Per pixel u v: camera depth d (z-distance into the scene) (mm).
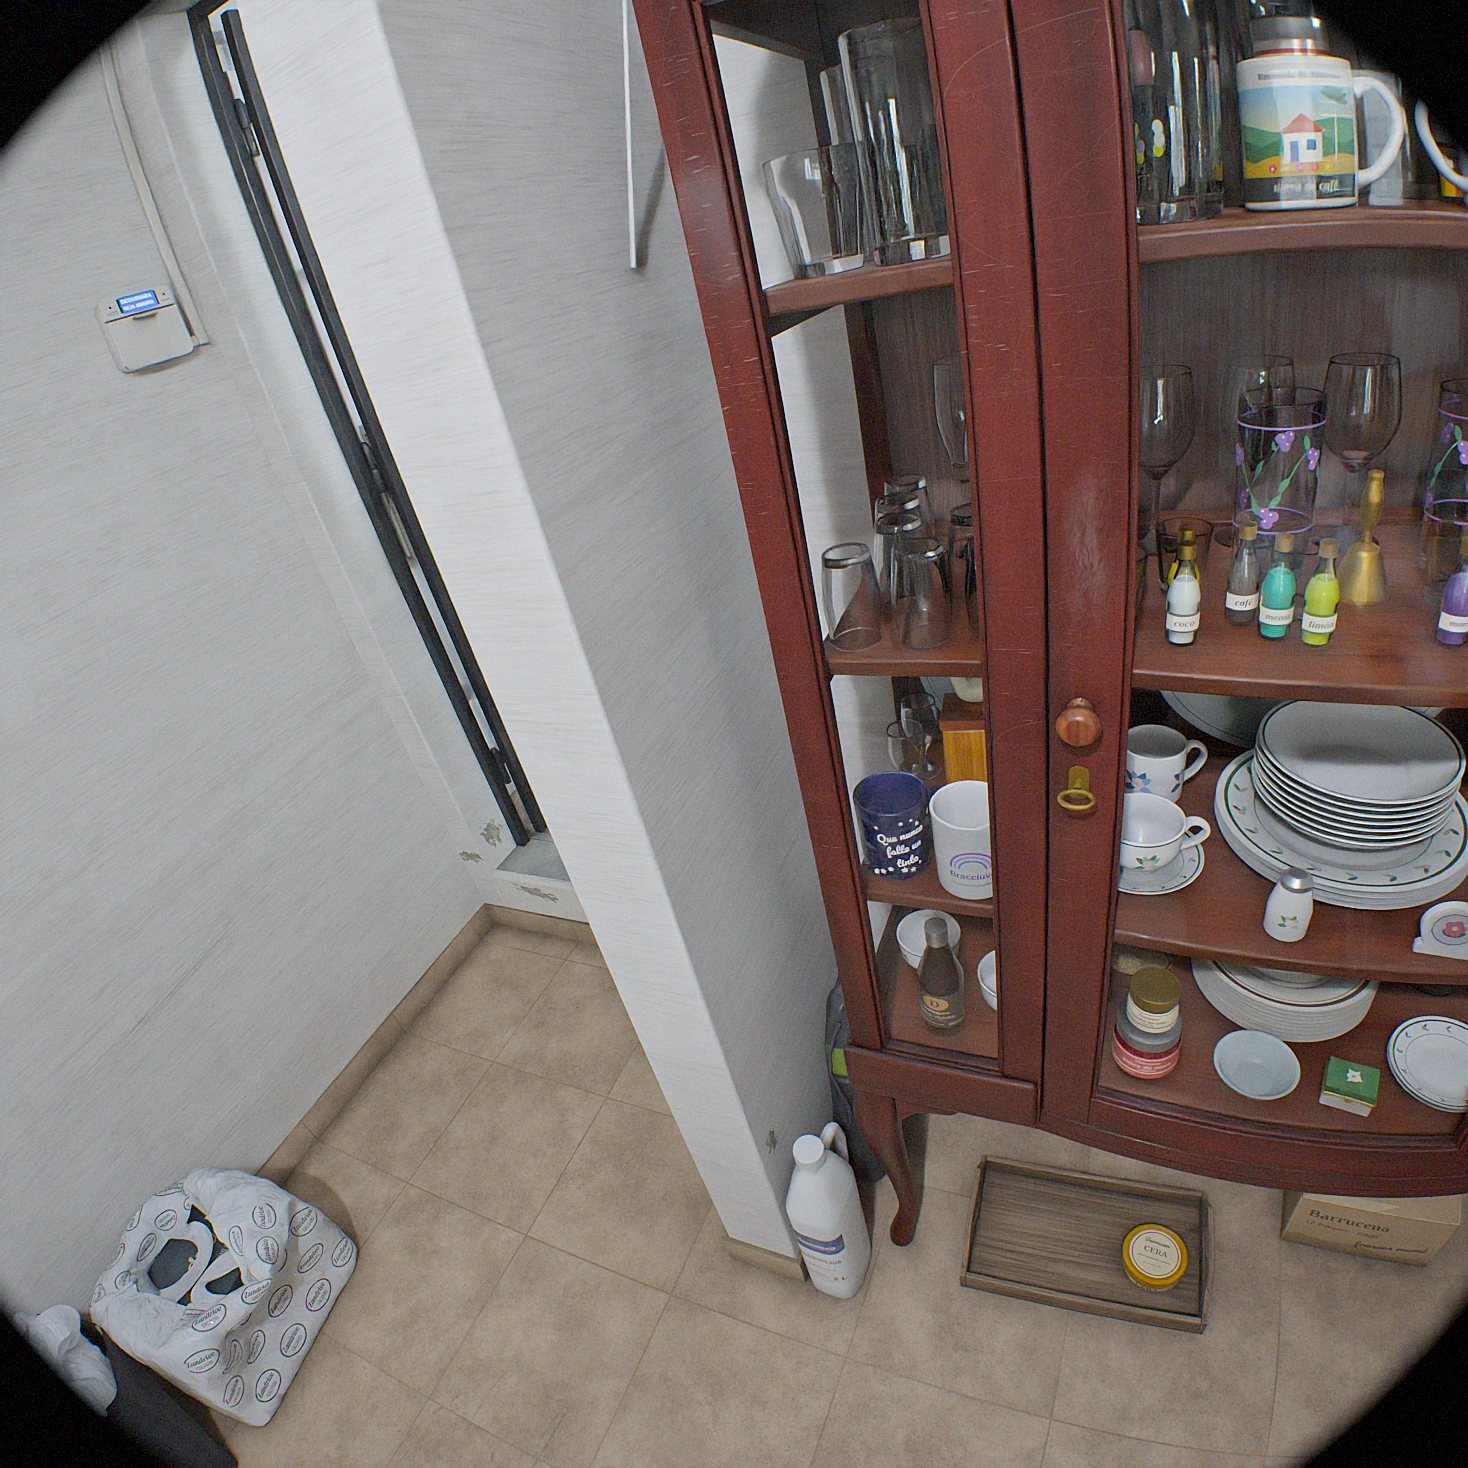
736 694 919
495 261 538
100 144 1125
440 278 511
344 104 463
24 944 1147
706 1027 908
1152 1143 853
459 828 1963
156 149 1191
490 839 2023
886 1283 1212
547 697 700
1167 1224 1176
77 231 1127
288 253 1427
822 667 694
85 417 1190
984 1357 1088
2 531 1094
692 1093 1015
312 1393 1195
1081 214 432
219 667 1444
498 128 527
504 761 1995
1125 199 420
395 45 439
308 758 1629
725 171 502
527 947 2042
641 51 673
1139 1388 1000
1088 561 545
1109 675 583
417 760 1869
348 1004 1737
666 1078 1019
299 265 1449
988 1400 1038
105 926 1267
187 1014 1401
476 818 1975
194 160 1222
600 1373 1173
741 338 557
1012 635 604
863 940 871
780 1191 1131
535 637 664
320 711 1650
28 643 1143
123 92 1134
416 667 1783
